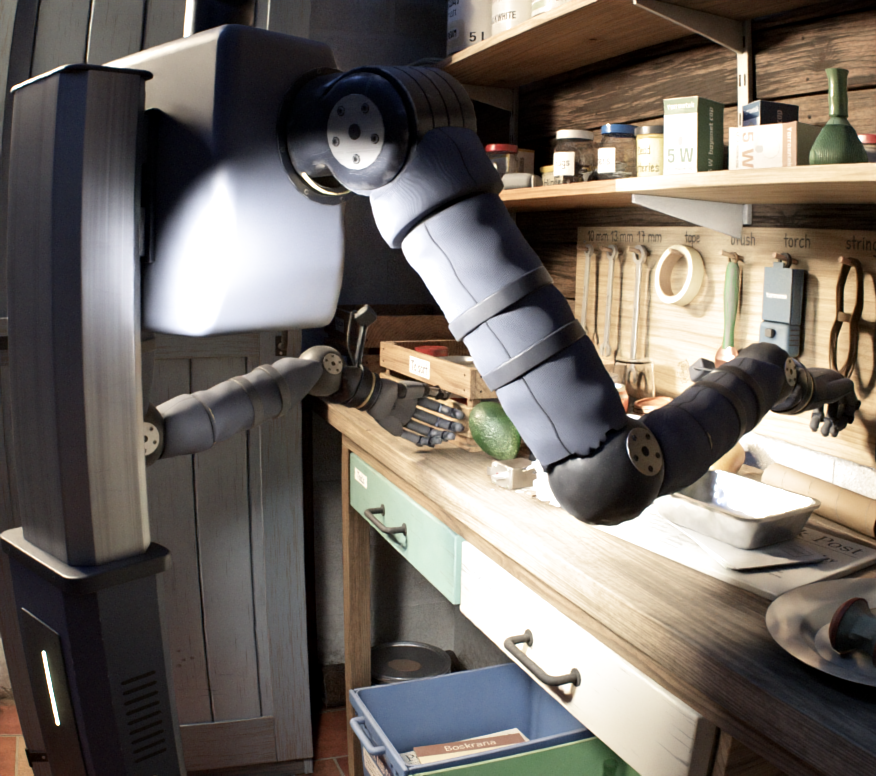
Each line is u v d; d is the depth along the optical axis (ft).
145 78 2.260
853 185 2.747
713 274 4.501
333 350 4.047
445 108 2.230
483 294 2.178
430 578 4.234
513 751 5.029
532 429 2.230
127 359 2.323
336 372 3.999
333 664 7.791
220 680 5.687
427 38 7.240
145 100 2.389
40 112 2.143
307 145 2.308
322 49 2.423
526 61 5.514
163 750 2.466
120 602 2.317
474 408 4.329
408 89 2.133
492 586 3.564
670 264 4.745
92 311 2.211
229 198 2.236
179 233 2.335
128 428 2.349
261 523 5.647
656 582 2.700
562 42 4.924
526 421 2.239
